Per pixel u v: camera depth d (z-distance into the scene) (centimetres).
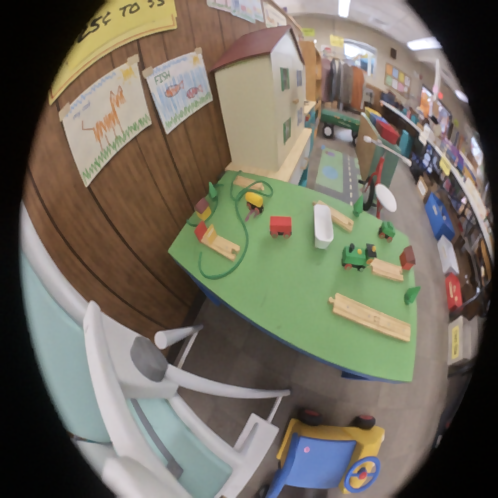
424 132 66.3
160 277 51.2
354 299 28.9
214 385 23.1
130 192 31.9
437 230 60.9
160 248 48.9
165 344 18.4
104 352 6.9
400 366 15.9
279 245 40.6
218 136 61.9
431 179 95.2
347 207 44.3
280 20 59.9
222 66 37.2
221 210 52.2
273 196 51.8
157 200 43.0
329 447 21.6
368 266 29.8
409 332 18.1
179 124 41.1
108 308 27.9
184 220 58.0
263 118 49.4
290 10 149.5
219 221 49.3
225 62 36.2
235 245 41.4
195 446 10.6
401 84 131.1
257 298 33.9
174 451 9.2
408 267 26.5
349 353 23.1
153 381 12.5
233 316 78.1
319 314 29.4
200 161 57.1
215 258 41.6
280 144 57.7
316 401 47.8
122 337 13.1
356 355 22.3
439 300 38.8
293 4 119.0
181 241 47.6
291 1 107.9
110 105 14.9
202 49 32.8
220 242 42.8
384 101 196.3
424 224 79.0
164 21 12.9
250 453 22.6
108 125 17.1
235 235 44.9
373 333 23.3
